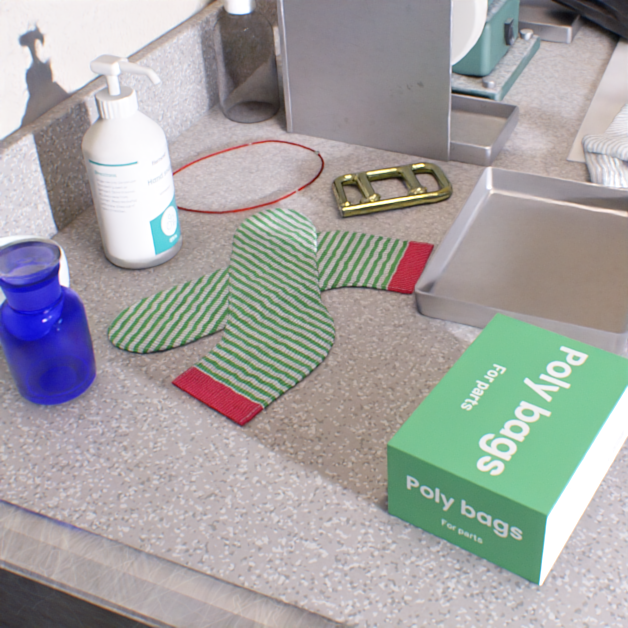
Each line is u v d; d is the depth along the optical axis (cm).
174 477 62.0
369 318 74.9
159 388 68.8
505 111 100.5
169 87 96.3
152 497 60.7
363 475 61.9
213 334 73.6
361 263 80.4
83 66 86.4
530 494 52.7
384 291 77.7
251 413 66.2
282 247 82.0
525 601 54.2
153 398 68.0
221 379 69.1
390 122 94.6
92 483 61.7
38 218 82.3
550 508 51.9
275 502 60.2
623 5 113.7
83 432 65.4
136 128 75.3
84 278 79.7
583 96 105.9
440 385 59.9
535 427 56.9
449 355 71.3
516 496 52.6
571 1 119.0
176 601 54.2
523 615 53.4
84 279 79.6
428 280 76.5
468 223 84.9
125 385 69.1
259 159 95.6
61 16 82.5
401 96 92.6
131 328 73.9
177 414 66.7
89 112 85.7
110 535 58.3
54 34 82.1
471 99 101.3
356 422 65.8
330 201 89.0
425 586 55.1
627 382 59.9
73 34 84.3
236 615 53.4
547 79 109.6
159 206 78.3
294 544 57.6
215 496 60.7
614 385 59.7
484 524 54.8
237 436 64.9
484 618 53.3
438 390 59.5
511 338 63.5
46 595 56.2
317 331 73.1
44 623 57.8
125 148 74.7
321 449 63.8
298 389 68.5
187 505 60.1
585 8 117.5
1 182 77.3
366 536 58.0
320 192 90.3
